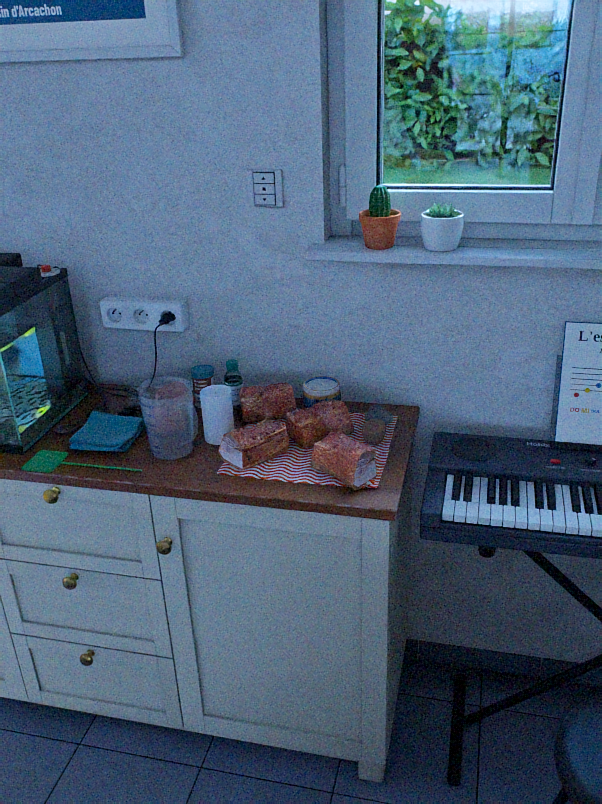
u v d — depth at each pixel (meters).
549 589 1.994
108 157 1.753
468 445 1.715
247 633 1.709
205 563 1.645
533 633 2.070
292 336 1.845
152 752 1.958
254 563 1.612
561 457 1.658
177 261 1.829
